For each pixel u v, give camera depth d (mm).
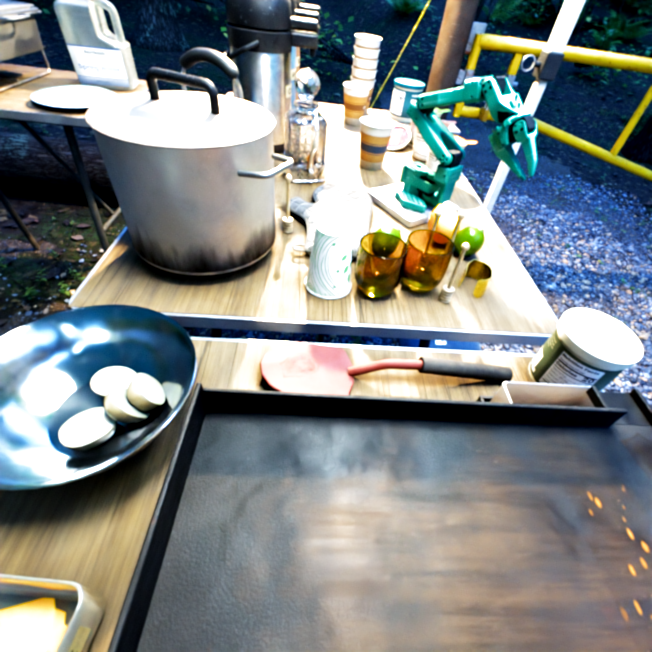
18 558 300
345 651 191
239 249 547
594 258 2298
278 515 233
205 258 530
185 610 195
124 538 318
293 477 251
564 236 2466
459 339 574
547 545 239
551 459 284
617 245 2454
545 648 201
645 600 223
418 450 277
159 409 399
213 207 482
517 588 220
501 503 255
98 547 312
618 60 1422
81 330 415
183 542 217
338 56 4504
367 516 239
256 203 525
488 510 251
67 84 1194
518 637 203
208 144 429
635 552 242
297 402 276
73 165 1896
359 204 765
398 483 257
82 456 360
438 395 468
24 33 1102
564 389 393
